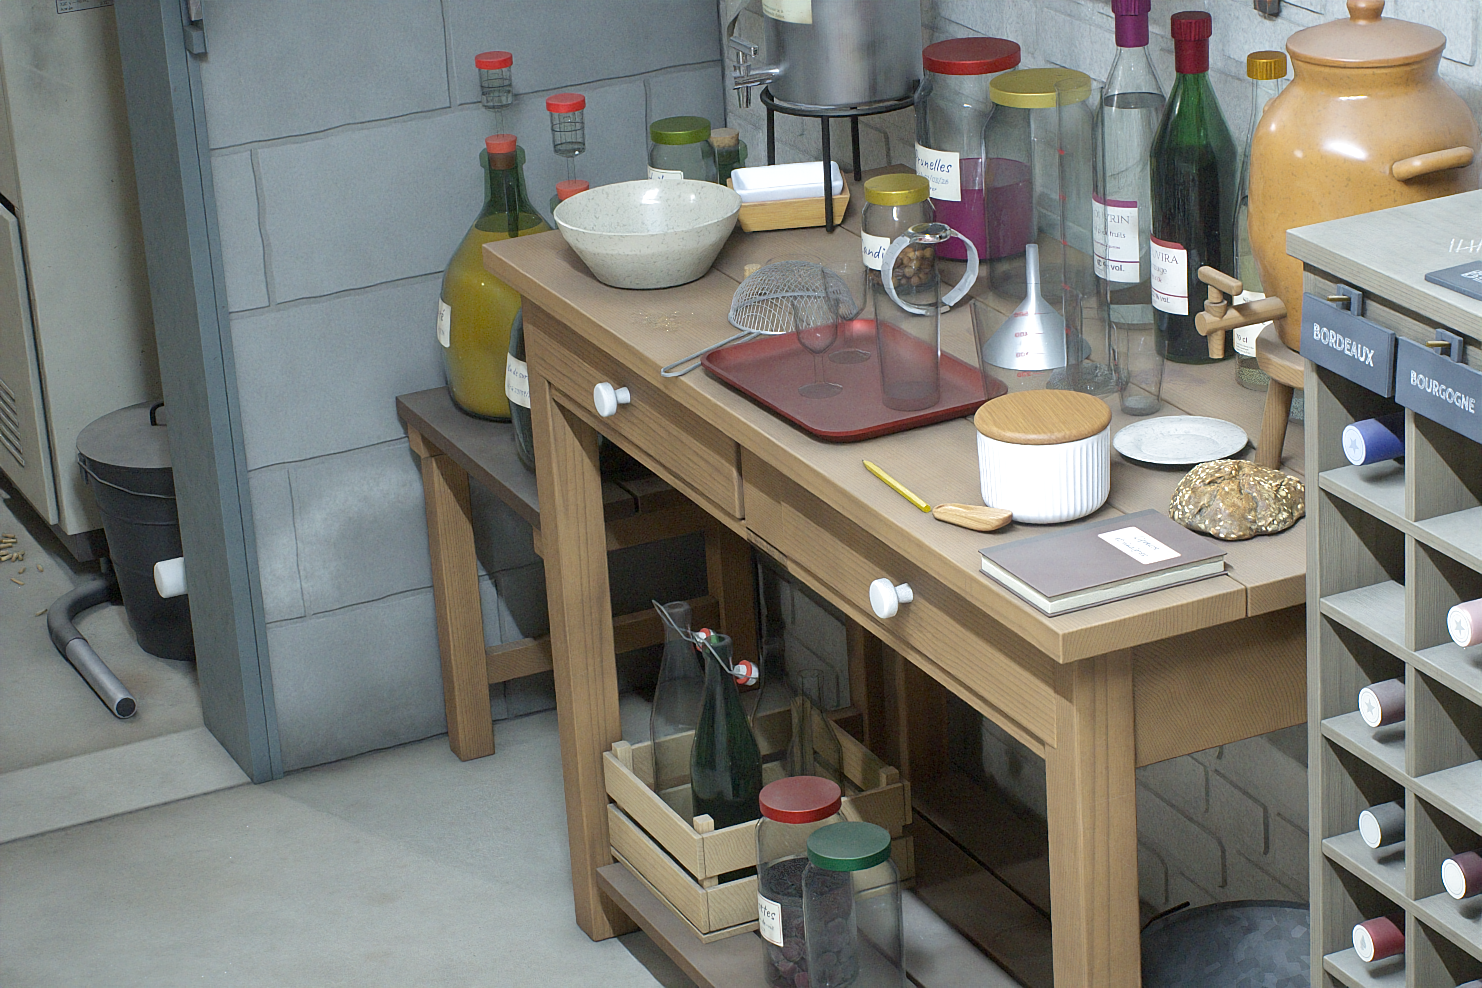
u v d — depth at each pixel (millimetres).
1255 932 3463
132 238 5118
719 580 4736
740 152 4611
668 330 3649
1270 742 3710
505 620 4716
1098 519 3113
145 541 4932
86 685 4956
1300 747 3652
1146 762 3021
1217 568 2983
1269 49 3444
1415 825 2864
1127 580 2949
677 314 3690
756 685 4801
